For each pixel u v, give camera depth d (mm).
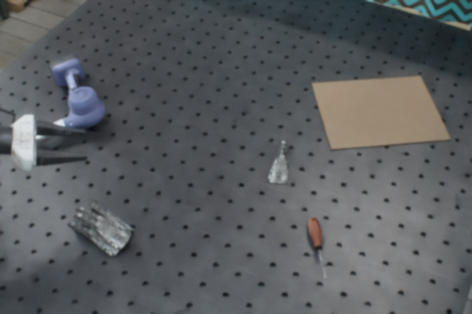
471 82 1510
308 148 1361
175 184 1298
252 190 1281
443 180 1282
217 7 1776
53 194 1288
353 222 1213
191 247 1183
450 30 1674
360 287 1107
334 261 1150
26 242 1199
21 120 1115
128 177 1316
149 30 1704
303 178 1299
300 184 1288
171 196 1276
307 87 1508
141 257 1170
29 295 1112
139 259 1166
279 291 1108
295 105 1462
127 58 1616
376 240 1180
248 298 1100
